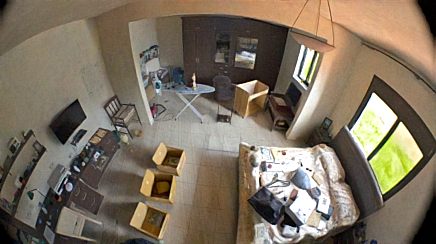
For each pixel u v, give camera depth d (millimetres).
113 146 2382
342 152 1748
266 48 3682
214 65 4249
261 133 3171
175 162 2399
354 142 1501
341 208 1045
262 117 3658
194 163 2491
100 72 2154
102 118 2416
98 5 961
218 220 1675
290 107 2963
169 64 5000
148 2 1477
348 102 1824
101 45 1938
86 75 1783
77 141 1553
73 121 1466
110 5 1201
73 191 1039
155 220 1564
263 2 1379
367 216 654
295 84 3023
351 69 1629
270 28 3220
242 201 1551
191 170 2368
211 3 1495
